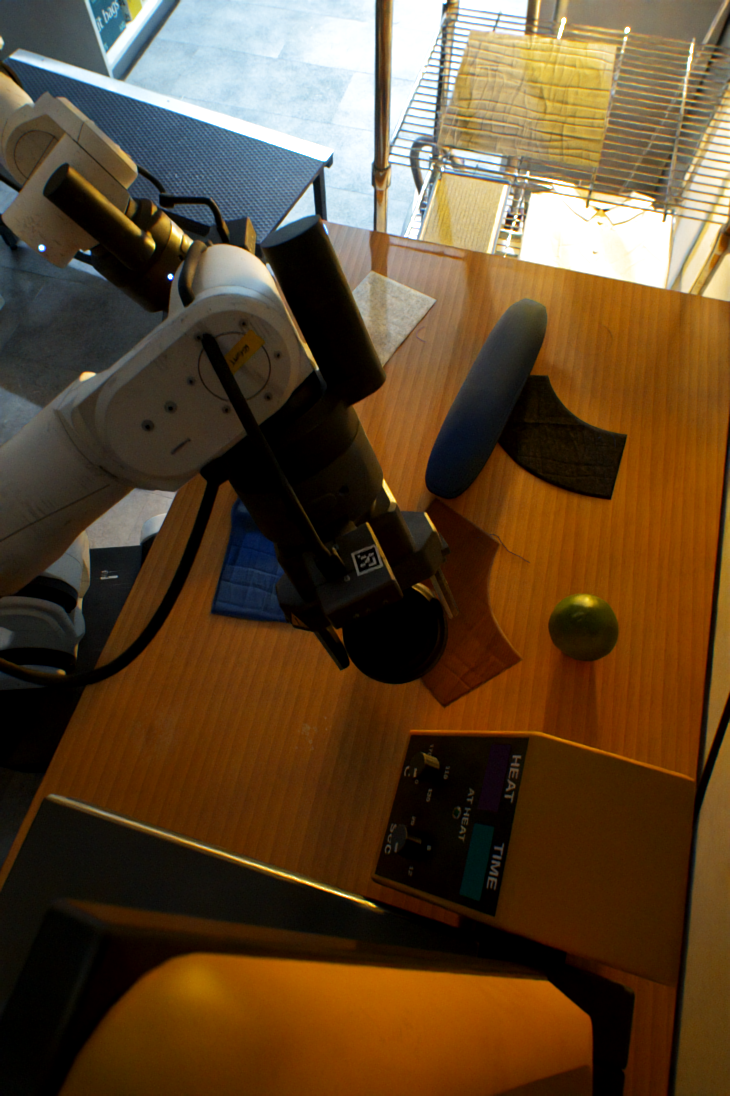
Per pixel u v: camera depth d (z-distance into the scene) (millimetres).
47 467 365
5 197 2242
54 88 1832
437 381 907
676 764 698
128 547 1512
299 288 352
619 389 896
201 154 1709
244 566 798
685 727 714
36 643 1215
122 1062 140
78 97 1813
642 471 843
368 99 2419
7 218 615
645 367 910
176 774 703
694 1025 589
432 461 808
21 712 1363
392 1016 200
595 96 1053
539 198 1348
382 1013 197
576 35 1708
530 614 769
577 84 1066
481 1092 233
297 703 732
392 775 699
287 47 2557
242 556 804
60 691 1379
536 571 790
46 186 586
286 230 353
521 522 817
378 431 875
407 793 579
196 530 355
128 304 2037
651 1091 587
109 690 741
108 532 1719
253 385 333
